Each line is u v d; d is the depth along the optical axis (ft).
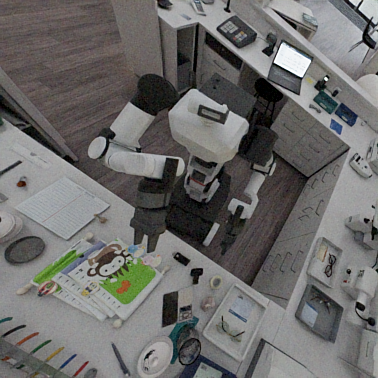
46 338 2.098
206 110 2.044
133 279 2.580
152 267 2.717
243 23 5.949
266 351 2.617
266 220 6.847
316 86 6.605
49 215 2.491
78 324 2.234
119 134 2.217
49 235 2.440
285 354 2.966
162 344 2.299
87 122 5.735
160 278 2.675
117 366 2.225
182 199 5.450
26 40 5.986
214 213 5.662
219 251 5.770
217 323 2.773
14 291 2.141
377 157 5.629
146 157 1.767
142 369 2.157
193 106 1.989
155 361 2.184
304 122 6.326
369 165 5.935
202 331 2.675
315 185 6.729
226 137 2.371
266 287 4.578
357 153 5.750
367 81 10.761
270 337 2.988
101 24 7.394
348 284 3.709
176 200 5.372
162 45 5.575
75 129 5.524
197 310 2.749
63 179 2.705
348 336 3.510
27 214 2.410
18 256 2.251
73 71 6.194
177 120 2.242
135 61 6.477
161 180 1.889
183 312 2.634
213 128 2.342
